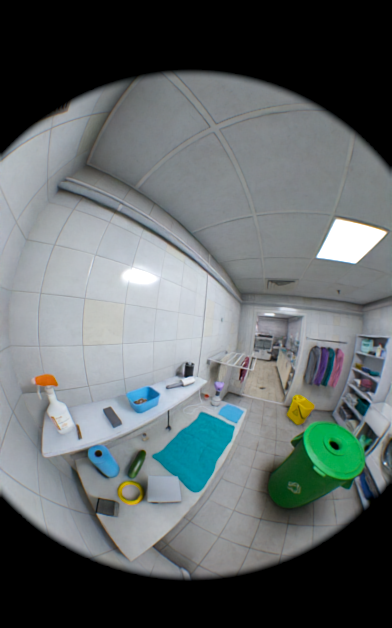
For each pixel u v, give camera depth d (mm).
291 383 1671
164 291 687
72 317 295
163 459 370
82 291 317
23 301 111
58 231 154
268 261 998
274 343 5376
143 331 595
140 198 385
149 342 634
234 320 2097
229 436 576
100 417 283
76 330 313
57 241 169
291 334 4181
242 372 1328
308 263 720
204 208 521
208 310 1180
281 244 662
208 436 594
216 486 399
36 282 146
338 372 791
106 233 331
